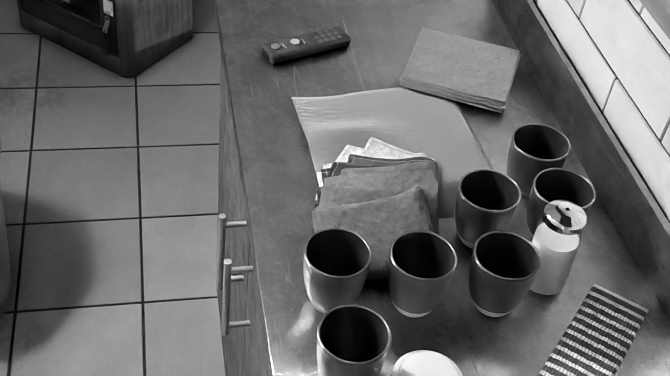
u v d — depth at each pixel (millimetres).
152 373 2171
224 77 1735
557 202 1192
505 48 1634
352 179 1286
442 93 1541
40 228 2473
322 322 1059
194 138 2806
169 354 2214
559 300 1246
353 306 1079
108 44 2907
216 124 2865
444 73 1559
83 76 2975
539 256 1170
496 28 1735
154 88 2967
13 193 2559
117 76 2993
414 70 1557
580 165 1461
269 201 1331
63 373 2149
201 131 2833
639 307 1246
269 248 1263
